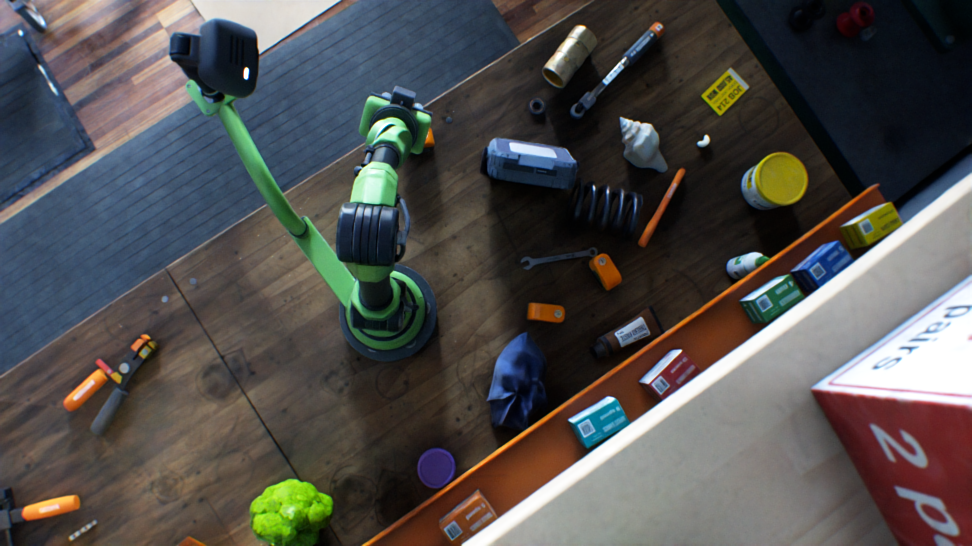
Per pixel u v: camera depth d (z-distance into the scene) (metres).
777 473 0.326
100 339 1.197
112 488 1.173
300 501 1.090
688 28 1.331
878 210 1.115
